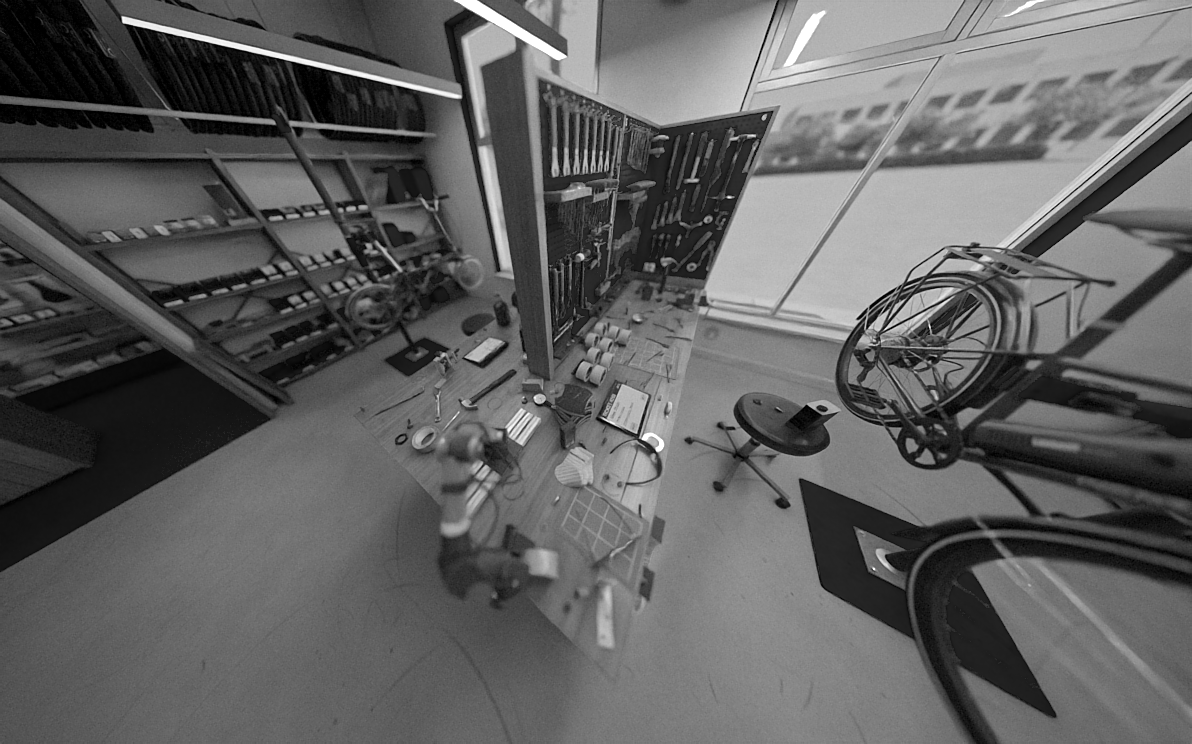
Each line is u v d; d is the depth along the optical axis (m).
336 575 1.233
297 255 2.464
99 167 1.566
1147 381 0.452
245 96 1.551
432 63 2.265
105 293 1.431
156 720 0.921
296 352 2.693
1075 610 0.975
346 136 2.115
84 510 1.602
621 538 0.663
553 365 1.170
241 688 0.967
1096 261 1.091
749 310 2.079
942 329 1.457
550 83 0.619
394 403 1.150
